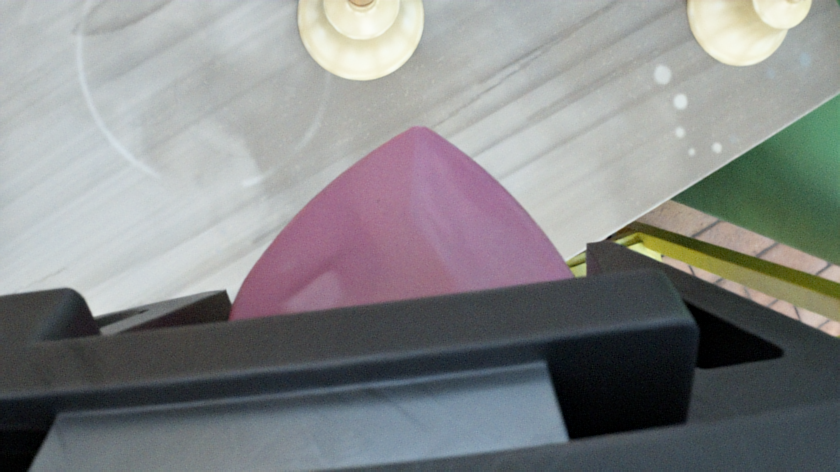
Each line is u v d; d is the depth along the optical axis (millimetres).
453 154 98
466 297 54
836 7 451
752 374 74
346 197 97
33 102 410
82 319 64
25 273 425
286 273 96
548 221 453
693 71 448
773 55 452
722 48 438
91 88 413
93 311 433
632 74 444
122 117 417
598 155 450
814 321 1421
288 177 433
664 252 1053
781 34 437
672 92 449
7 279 424
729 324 84
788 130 693
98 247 427
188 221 431
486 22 431
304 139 430
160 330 55
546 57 437
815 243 762
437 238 93
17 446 58
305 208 99
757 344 81
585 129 447
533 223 94
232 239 435
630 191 456
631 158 453
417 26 419
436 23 428
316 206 98
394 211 95
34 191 418
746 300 87
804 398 70
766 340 79
